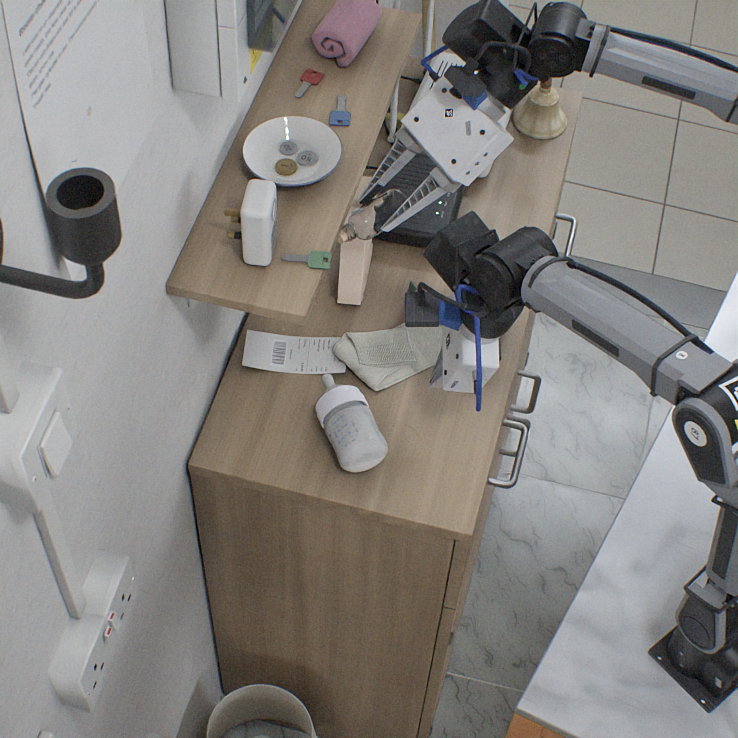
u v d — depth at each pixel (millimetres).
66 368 1143
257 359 1711
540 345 2811
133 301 1285
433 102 1555
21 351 1032
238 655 2084
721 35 3434
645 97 3274
